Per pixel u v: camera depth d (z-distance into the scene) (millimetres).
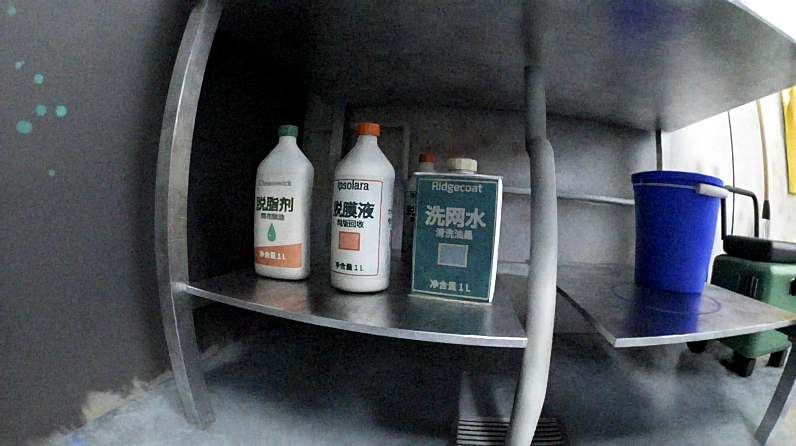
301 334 787
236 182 668
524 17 372
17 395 110
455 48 506
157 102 391
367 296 402
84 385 240
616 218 829
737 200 727
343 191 401
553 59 489
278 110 801
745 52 229
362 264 405
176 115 300
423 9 384
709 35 246
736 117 696
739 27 191
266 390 499
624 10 284
